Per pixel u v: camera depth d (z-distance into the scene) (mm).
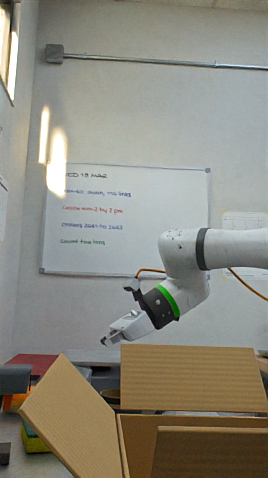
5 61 2000
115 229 2387
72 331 2294
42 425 269
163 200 2430
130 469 513
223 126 2537
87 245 2363
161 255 1085
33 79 2520
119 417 509
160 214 2415
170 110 2536
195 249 1026
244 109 2563
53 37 2571
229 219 2445
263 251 954
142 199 2424
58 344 2279
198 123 2532
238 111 2559
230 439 211
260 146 2530
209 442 212
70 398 386
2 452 688
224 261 1009
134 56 2580
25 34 2240
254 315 2363
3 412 988
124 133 2496
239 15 2666
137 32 2608
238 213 2454
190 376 564
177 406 533
